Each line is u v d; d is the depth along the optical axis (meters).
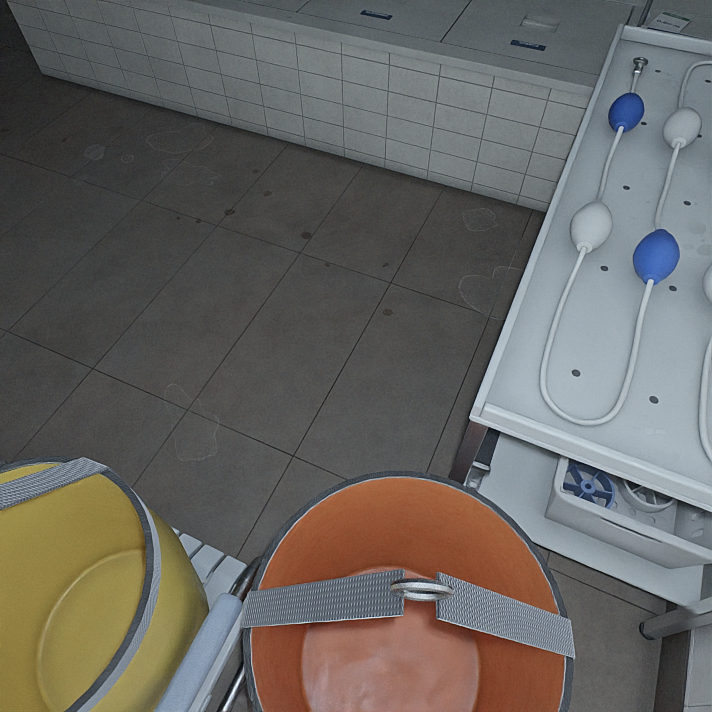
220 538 1.154
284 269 1.596
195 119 2.039
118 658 0.591
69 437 1.293
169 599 0.698
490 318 1.484
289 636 0.943
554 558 1.123
